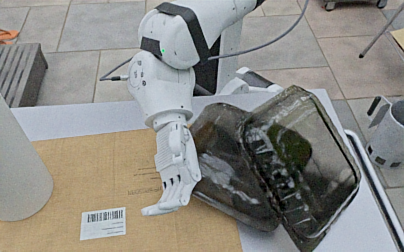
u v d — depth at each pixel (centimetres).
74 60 227.1
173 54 52.9
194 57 55.4
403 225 154.1
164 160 54.0
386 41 238.1
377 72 218.1
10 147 50.1
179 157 47.2
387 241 58.1
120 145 70.5
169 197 51.5
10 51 203.4
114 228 59.3
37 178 58.1
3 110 48.0
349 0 251.4
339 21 253.4
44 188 60.7
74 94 207.2
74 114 76.5
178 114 54.6
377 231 59.2
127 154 69.1
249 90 120.6
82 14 261.0
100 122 75.0
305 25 250.4
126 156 68.8
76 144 70.7
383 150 166.1
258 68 221.0
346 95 205.4
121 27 250.1
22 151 53.0
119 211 61.3
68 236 58.5
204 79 111.6
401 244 64.2
